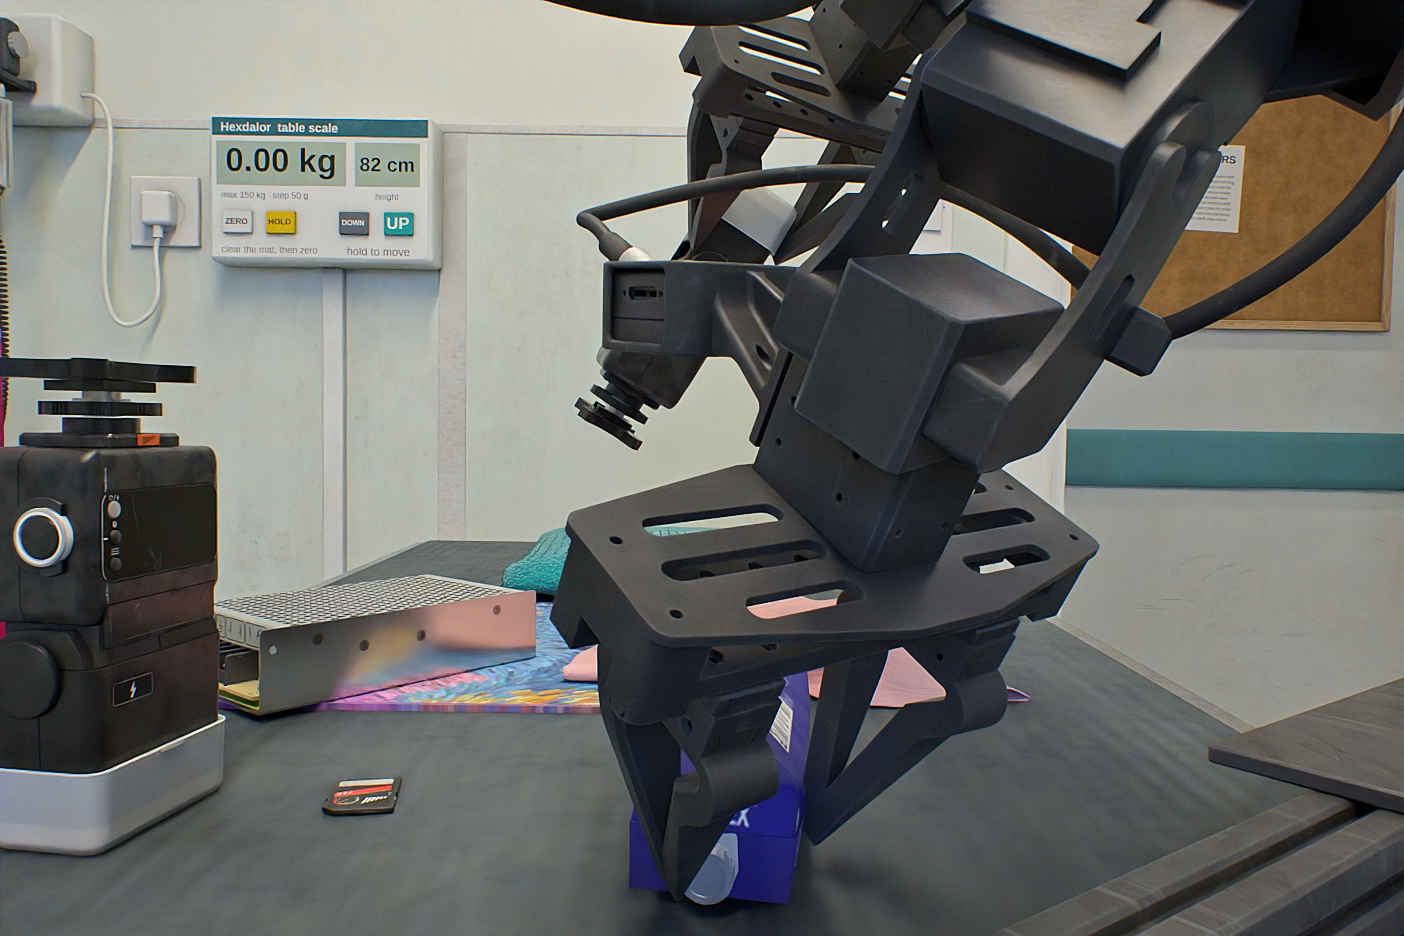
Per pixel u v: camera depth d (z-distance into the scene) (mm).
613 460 1290
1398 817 289
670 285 276
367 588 588
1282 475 2594
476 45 1268
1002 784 401
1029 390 196
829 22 472
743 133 464
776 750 326
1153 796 390
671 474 1291
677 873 269
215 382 1285
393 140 1218
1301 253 192
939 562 255
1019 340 215
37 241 1277
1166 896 242
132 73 1269
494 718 479
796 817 297
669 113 1272
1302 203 2571
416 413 1287
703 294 274
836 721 313
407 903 296
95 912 288
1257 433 2592
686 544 229
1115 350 213
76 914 287
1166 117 186
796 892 306
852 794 308
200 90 1270
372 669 506
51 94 1196
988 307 205
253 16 1266
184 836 340
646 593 210
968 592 247
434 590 585
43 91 1195
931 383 199
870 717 489
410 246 1223
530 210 1276
